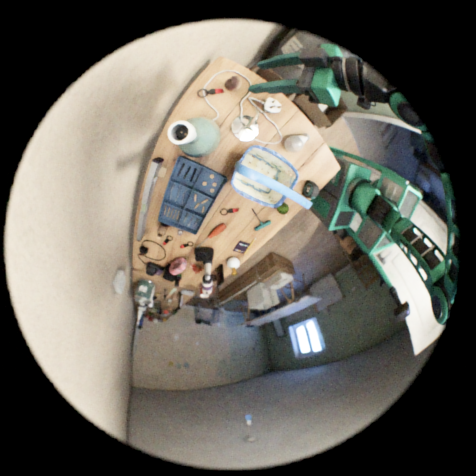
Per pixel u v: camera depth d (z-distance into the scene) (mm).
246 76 160
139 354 1716
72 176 81
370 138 609
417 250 105
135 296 727
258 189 440
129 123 139
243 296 2468
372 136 577
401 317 180
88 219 175
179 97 214
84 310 190
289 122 278
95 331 246
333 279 2657
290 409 648
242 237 640
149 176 330
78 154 70
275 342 3621
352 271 2547
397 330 821
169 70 79
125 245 527
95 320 259
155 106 167
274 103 220
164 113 229
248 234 629
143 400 716
